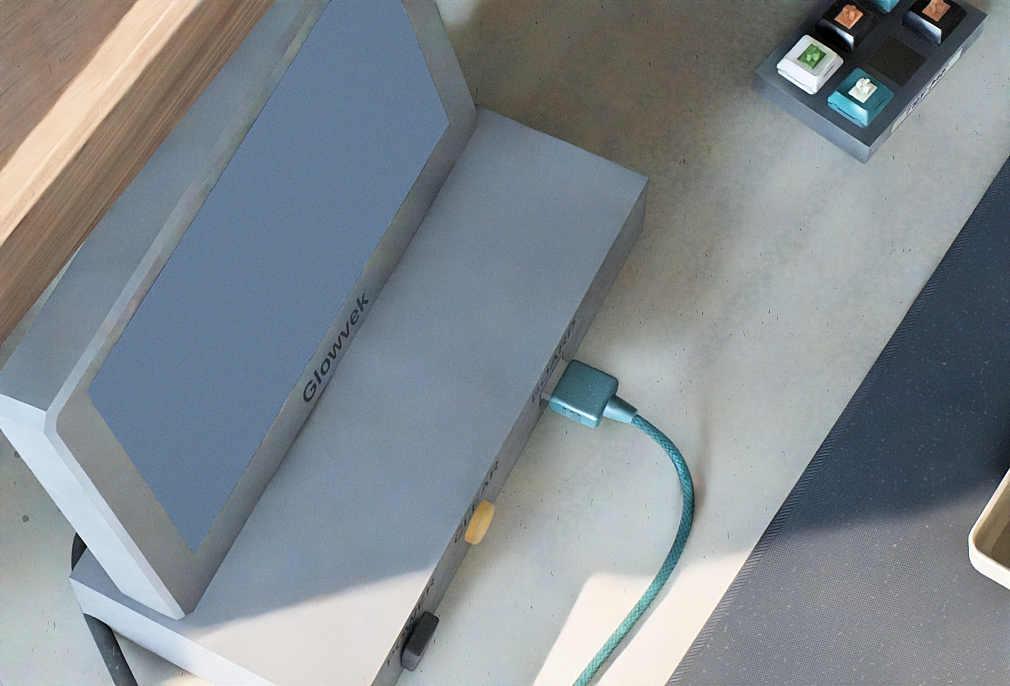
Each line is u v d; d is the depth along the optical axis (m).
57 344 0.648
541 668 0.742
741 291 0.791
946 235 0.792
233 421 0.712
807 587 0.741
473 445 0.739
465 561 0.760
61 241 0.374
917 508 0.749
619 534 0.759
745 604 0.741
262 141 0.683
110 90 0.368
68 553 0.776
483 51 0.842
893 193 0.801
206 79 0.389
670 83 0.828
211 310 0.686
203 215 0.669
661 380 0.780
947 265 0.784
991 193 0.794
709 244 0.800
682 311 0.790
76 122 0.366
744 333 0.784
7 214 0.360
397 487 0.735
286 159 0.696
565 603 0.751
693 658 0.735
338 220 0.730
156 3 0.382
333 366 0.753
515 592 0.754
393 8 0.722
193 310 0.678
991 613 0.732
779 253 0.796
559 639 0.746
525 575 0.756
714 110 0.822
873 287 0.787
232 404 0.709
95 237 0.664
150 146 0.384
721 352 0.782
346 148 0.722
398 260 0.769
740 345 0.783
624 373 0.783
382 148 0.740
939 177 0.802
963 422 0.760
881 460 0.757
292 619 0.720
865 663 0.729
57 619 0.766
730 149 0.814
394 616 0.717
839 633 0.734
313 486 0.738
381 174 0.744
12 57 0.381
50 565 0.774
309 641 0.717
